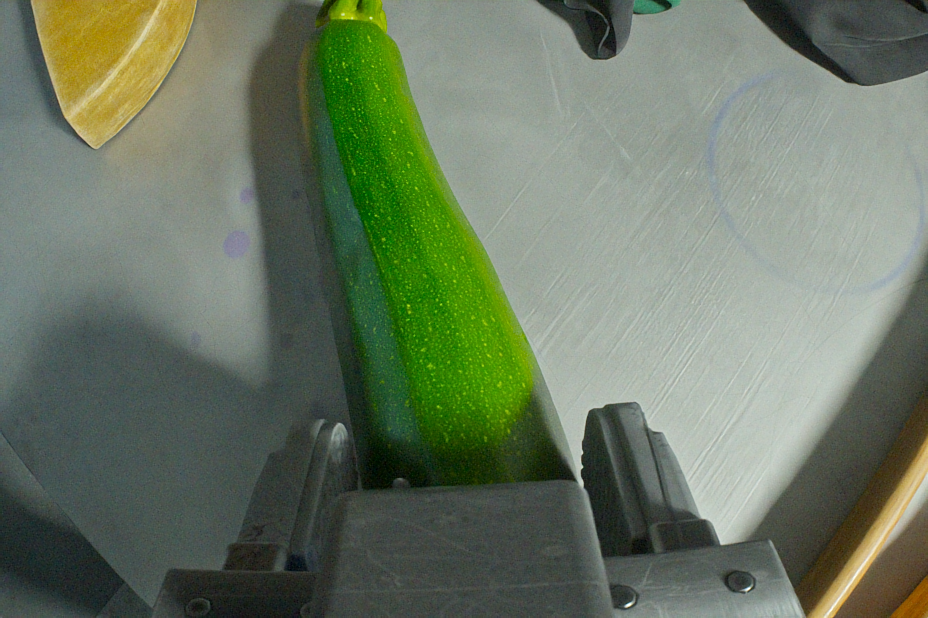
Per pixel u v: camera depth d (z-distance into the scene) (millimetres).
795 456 196
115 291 233
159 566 208
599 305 213
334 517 84
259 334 223
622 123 227
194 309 228
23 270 240
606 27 226
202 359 223
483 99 234
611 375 208
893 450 184
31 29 274
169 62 248
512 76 235
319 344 220
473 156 229
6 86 267
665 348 208
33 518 1151
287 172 236
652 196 220
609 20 223
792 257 210
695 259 213
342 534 81
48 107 259
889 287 204
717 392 203
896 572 183
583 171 224
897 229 208
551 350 212
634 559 103
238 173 238
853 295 205
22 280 239
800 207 214
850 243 209
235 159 239
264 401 218
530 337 213
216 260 231
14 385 230
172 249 234
